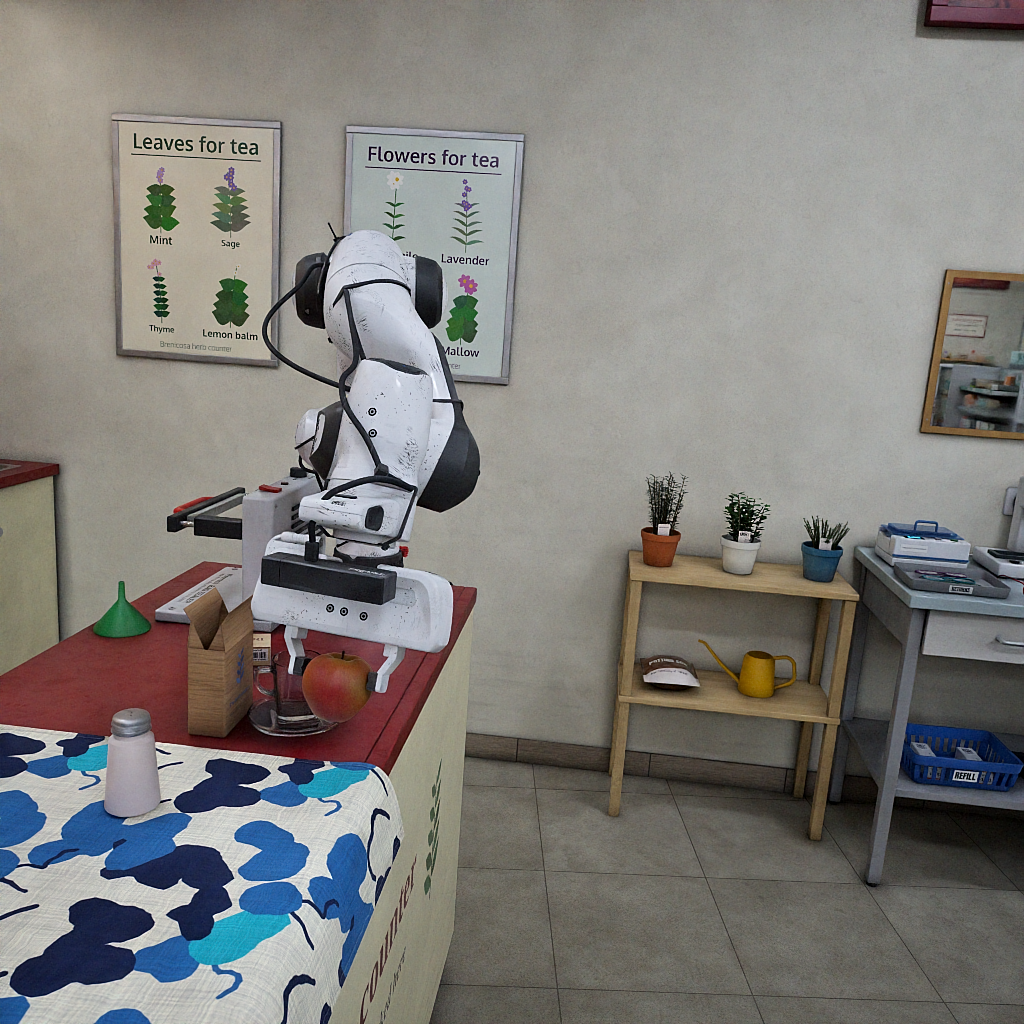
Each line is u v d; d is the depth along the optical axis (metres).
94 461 3.059
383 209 2.784
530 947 2.181
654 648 2.979
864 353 2.728
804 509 2.838
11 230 2.932
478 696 3.079
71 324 2.973
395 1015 1.397
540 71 2.669
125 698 1.258
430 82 2.707
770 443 2.809
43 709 1.207
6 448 3.084
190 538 3.077
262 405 2.958
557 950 2.177
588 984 2.071
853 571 2.860
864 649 2.905
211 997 0.720
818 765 2.716
